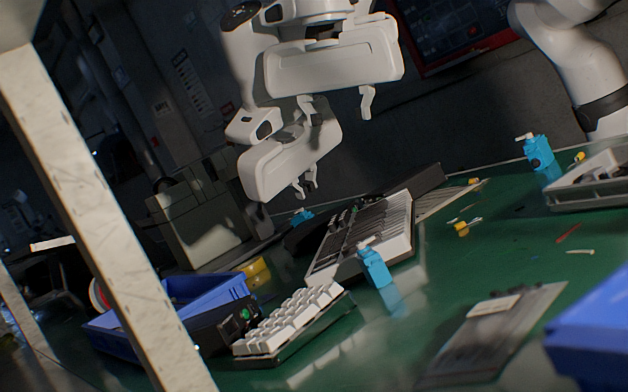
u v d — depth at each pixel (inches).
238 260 60.75
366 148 194.84
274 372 30.05
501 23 132.99
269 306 41.45
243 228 68.00
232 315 37.10
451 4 140.67
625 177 27.86
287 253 54.79
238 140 46.32
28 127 24.86
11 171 572.29
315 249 51.01
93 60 315.36
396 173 189.04
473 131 158.40
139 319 25.74
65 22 330.36
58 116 25.30
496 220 35.82
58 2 294.75
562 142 139.88
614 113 57.60
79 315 79.82
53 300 113.99
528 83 139.87
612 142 39.51
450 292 29.03
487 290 27.27
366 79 41.19
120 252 25.71
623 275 14.99
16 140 576.10
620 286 14.92
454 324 25.65
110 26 280.39
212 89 255.12
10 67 24.82
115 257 25.62
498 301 23.84
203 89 260.70
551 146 142.57
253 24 44.09
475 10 136.52
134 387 38.68
